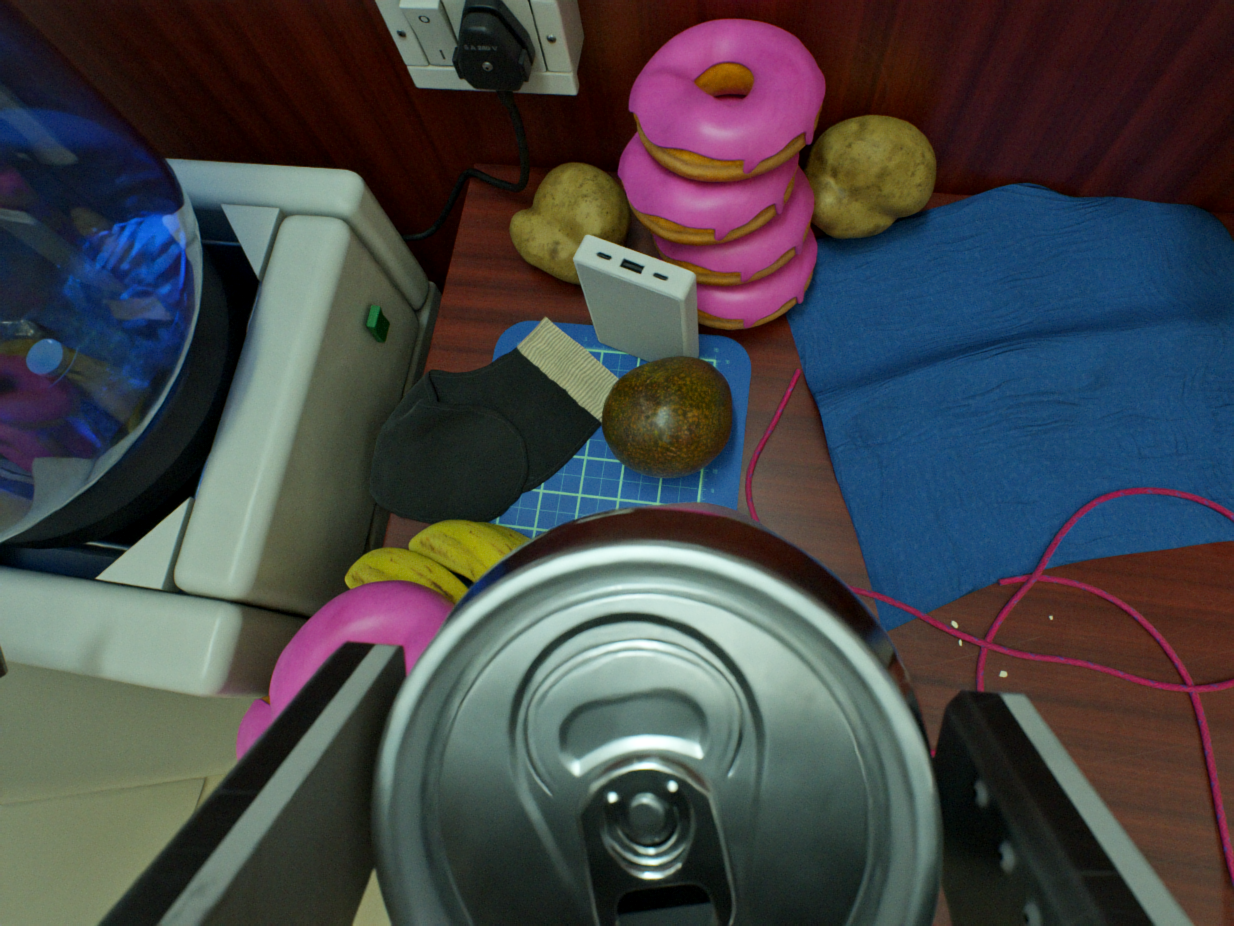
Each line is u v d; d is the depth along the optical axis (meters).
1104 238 0.516
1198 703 0.442
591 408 0.531
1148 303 0.506
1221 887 0.419
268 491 0.453
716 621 0.087
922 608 0.476
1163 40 0.416
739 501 0.508
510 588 0.085
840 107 0.498
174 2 0.500
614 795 0.087
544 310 0.562
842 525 0.496
